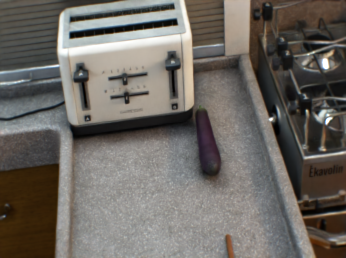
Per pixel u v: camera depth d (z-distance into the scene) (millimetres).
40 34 1629
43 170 1625
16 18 1599
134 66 1454
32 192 1657
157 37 1437
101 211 1371
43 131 1546
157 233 1316
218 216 1339
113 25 1483
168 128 1560
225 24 1664
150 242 1299
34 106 1660
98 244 1304
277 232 1297
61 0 1589
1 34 1617
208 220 1333
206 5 1641
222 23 1672
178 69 1437
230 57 1715
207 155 1405
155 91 1495
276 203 1356
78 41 1442
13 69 1671
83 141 1545
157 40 1433
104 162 1485
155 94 1499
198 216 1343
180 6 1527
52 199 1676
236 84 1673
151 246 1291
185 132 1545
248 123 1554
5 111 1652
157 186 1416
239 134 1526
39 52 1655
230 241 1274
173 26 1462
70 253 1278
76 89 1468
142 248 1289
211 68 1723
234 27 1671
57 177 1641
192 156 1480
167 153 1493
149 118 1534
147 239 1306
